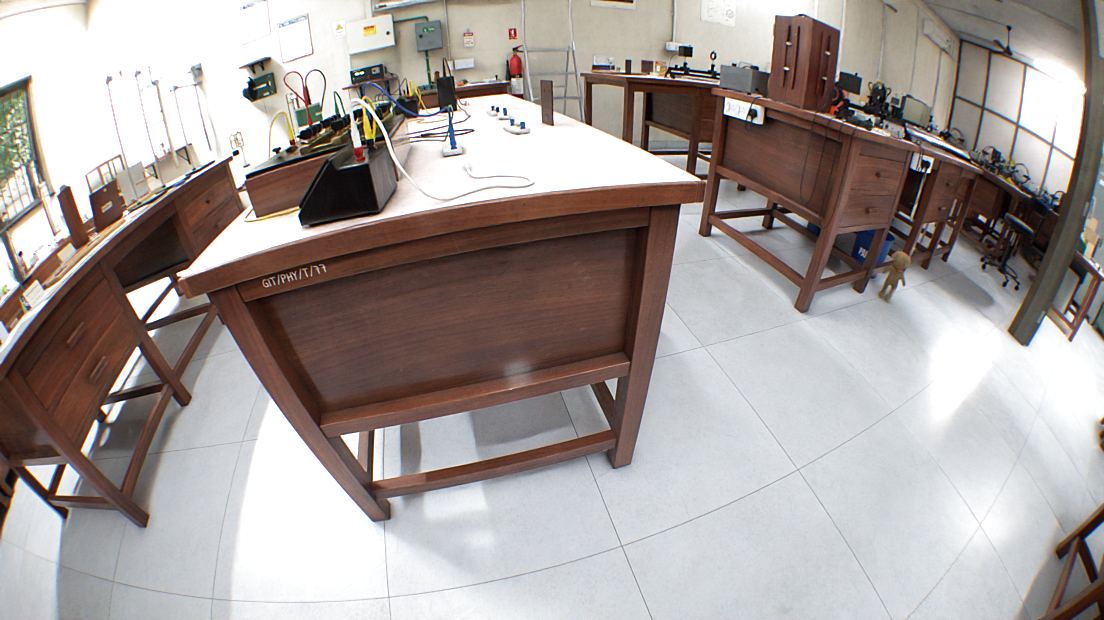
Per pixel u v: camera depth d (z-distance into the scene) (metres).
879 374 1.242
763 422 1.128
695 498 0.948
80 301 0.609
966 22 2.421
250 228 0.480
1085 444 0.575
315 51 2.432
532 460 0.911
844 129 1.054
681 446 1.084
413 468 1.045
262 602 0.668
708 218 2.094
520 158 0.628
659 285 0.658
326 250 0.432
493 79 3.000
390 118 0.696
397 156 0.569
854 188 1.195
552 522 0.920
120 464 0.887
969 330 1.424
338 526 0.882
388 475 1.023
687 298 1.675
